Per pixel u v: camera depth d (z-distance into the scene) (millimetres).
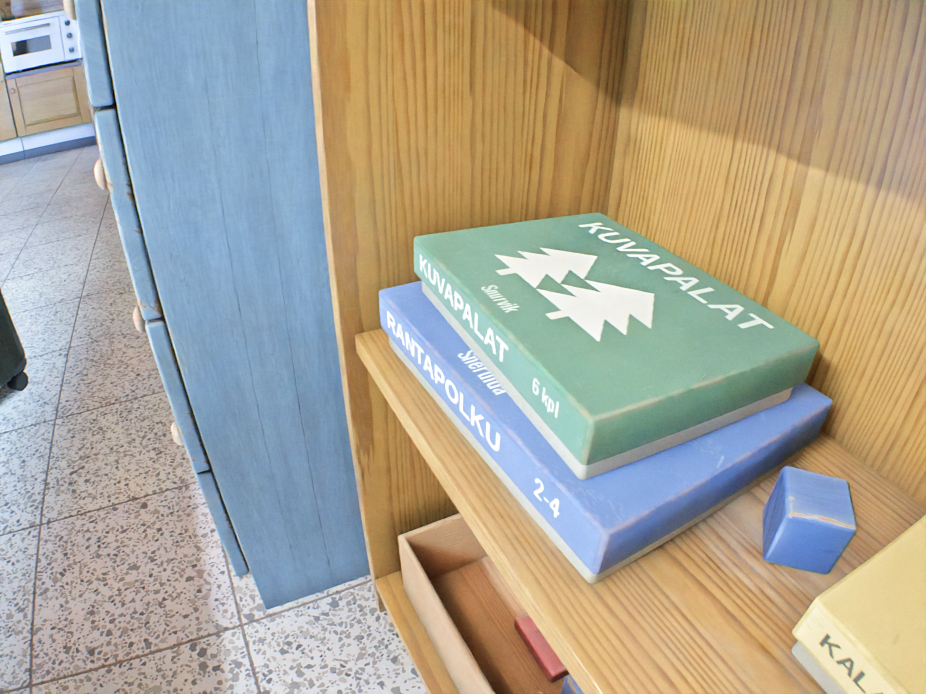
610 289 354
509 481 332
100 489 859
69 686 570
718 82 392
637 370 278
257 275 482
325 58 360
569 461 281
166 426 1007
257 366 525
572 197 521
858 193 319
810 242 361
